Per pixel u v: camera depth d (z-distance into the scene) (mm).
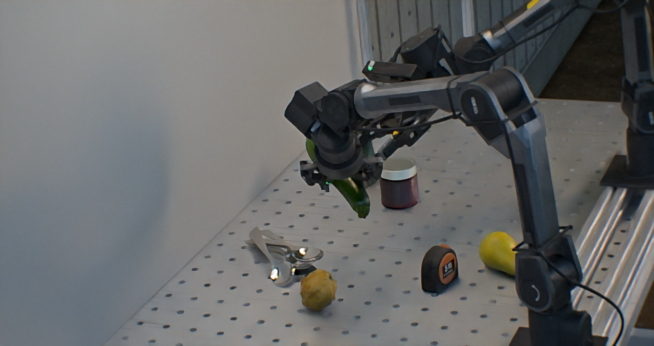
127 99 2358
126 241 2388
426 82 2060
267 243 2565
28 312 2140
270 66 2853
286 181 2896
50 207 2174
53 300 2200
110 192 2330
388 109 2101
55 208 2186
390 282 2449
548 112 3109
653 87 2557
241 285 2492
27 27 2085
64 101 2187
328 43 3115
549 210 1997
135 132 2389
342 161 2250
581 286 2020
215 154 2662
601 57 5720
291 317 2368
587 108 3109
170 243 2528
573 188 2733
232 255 2605
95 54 2258
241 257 2594
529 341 2087
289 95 2947
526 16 2492
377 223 2672
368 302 2396
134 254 2415
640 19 2520
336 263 2535
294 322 2352
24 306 2130
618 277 2319
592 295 2341
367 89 2132
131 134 2377
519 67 5106
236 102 2726
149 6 2401
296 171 2951
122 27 2327
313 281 2339
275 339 2309
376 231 2641
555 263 2034
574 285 2048
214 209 2675
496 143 1968
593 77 5517
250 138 2794
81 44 2219
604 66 5619
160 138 2468
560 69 5636
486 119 1958
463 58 2490
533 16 2493
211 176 2654
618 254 2378
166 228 2511
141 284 2445
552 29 5533
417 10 3957
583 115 3074
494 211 2672
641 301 2346
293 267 2476
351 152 2243
